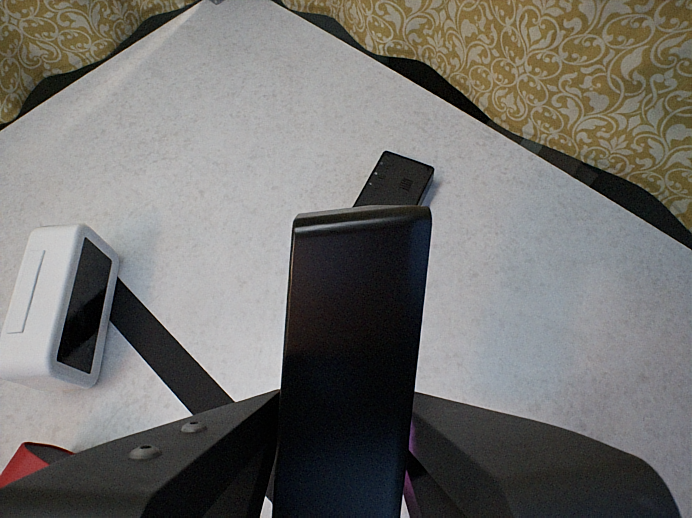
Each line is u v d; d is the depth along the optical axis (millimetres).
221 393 387
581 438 64
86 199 487
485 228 452
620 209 457
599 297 414
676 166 424
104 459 63
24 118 548
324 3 600
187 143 518
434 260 438
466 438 69
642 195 1250
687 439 355
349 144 508
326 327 89
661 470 346
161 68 579
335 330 89
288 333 90
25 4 498
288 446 93
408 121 521
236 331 412
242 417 90
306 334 90
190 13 629
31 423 380
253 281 435
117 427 377
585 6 356
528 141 1076
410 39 544
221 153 509
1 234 470
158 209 477
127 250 456
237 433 84
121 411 383
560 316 407
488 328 405
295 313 90
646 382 377
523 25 409
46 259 365
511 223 454
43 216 479
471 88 520
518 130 500
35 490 52
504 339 400
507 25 426
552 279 424
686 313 404
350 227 87
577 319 405
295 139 514
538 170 482
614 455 56
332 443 92
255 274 438
